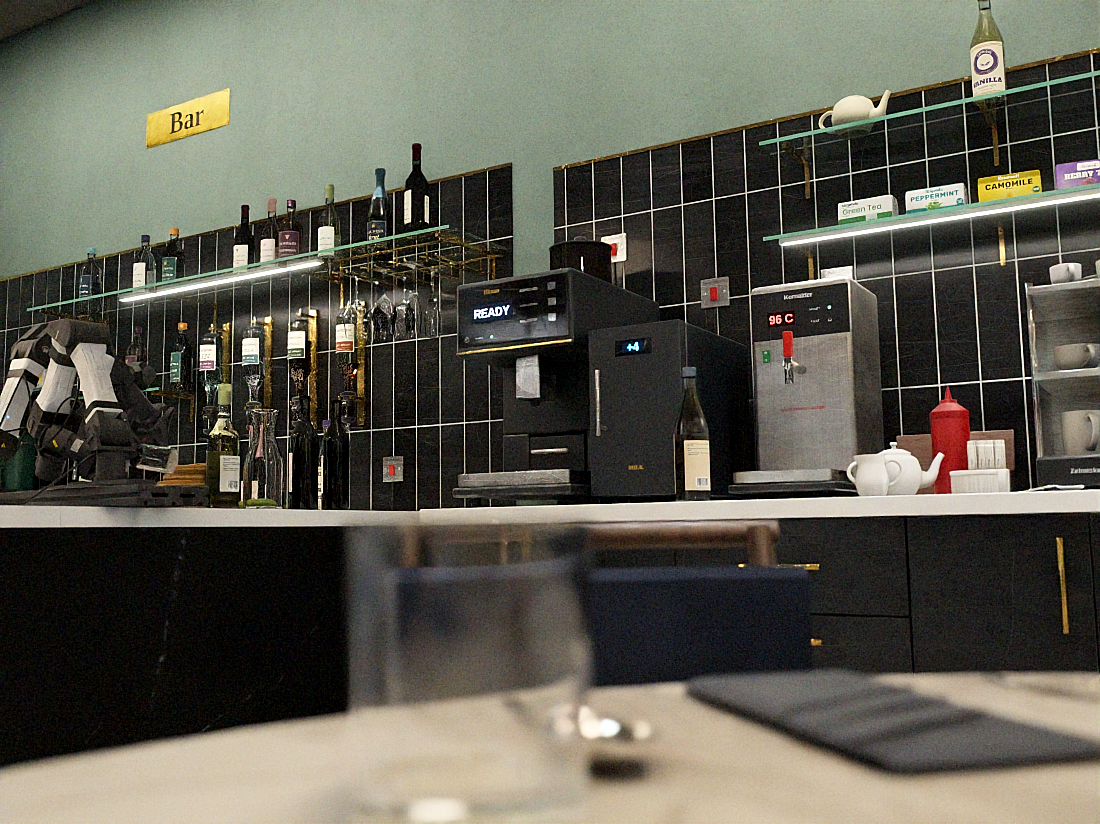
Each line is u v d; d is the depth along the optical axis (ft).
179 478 8.484
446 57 12.190
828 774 1.266
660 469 8.360
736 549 7.532
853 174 9.570
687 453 7.798
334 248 11.313
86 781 1.283
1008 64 8.978
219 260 13.859
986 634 6.632
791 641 3.084
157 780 1.283
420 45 12.411
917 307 9.173
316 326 12.810
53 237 15.835
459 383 11.658
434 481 11.718
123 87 15.274
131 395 9.639
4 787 1.258
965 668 6.678
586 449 9.447
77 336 7.658
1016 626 6.547
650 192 10.632
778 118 9.981
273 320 13.244
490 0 11.930
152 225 14.662
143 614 7.165
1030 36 8.907
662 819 1.079
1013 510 6.539
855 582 7.079
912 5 9.447
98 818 1.113
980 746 1.312
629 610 3.063
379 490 12.114
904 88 9.419
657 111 10.694
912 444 8.369
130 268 14.797
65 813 1.135
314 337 12.800
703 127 10.412
